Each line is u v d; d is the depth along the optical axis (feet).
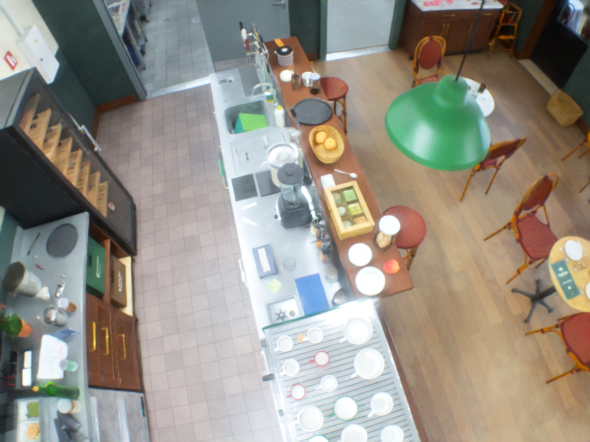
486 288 8.946
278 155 6.785
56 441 4.883
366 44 15.182
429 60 10.980
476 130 2.302
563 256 6.764
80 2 9.608
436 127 2.302
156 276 9.704
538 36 13.350
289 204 6.482
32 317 6.150
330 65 14.382
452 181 10.894
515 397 7.325
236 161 8.024
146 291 9.470
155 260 9.976
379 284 5.393
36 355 5.645
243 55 13.064
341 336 4.389
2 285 5.846
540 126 12.110
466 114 2.281
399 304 8.920
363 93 13.312
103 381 6.198
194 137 12.522
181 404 7.834
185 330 8.847
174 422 7.595
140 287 9.541
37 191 6.552
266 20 11.825
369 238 5.972
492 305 8.677
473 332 8.349
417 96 2.432
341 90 9.698
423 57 10.788
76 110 11.569
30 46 8.249
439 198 10.579
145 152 12.300
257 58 9.415
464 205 10.393
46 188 6.573
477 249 9.585
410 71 13.996
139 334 8.814
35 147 5.700
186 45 16.021
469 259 9.442
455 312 8.679
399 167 11.292
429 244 9.777
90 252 7.601
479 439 6.913
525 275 9.030
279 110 7.986
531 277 8.979
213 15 11.352
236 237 10.248
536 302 8.224
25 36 8.128
